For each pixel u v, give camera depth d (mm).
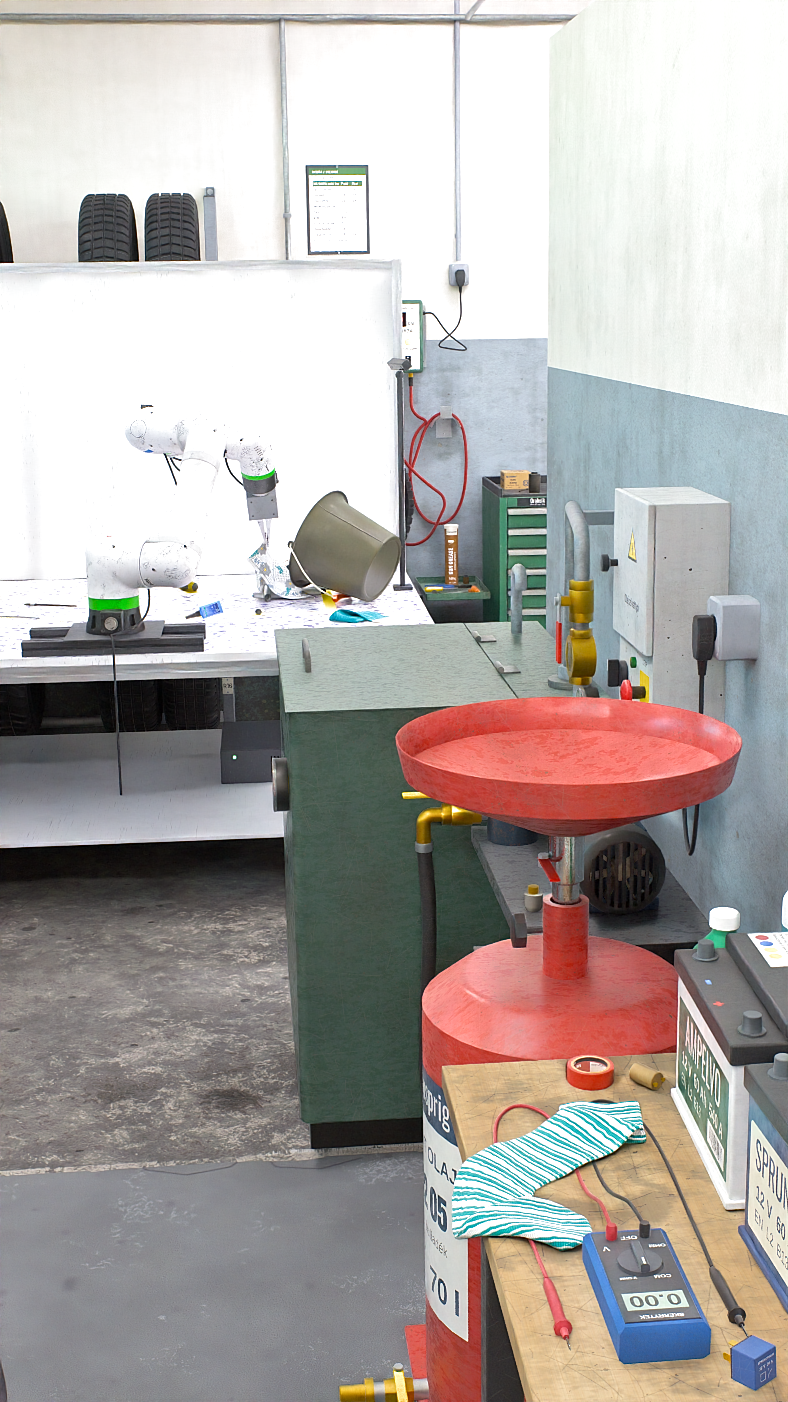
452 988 2215
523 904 2732
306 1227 3104
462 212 6368
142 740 5644
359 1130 3389
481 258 6413
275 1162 3340
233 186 6267
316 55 6192
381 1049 3257
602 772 2295
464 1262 2193
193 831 4666
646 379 2923
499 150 6331
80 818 4798
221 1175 3293
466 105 6283
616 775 2283
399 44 6212
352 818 3147
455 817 3028
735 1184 1615
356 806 3142
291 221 6315
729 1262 1533
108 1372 2691
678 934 2594
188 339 5549
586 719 2375
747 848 2428
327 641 3717
